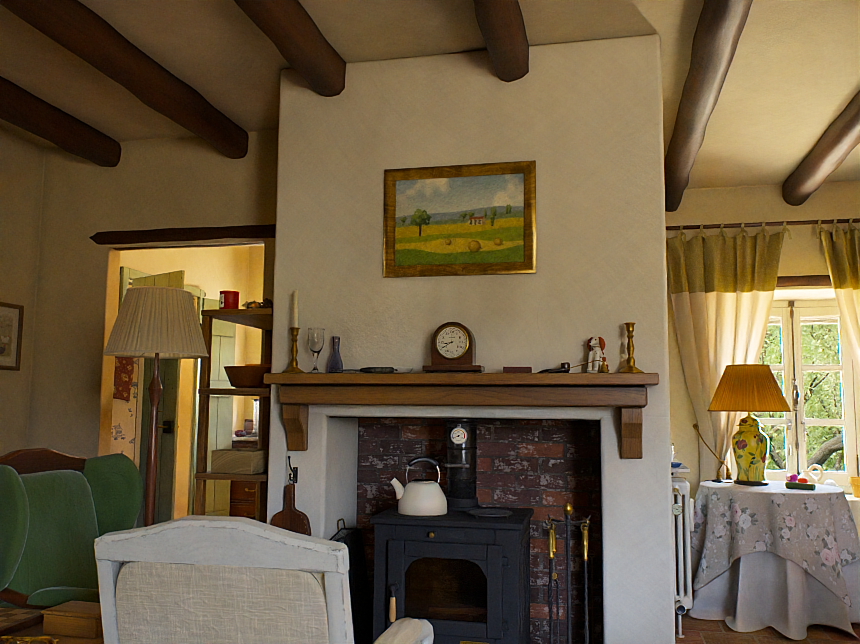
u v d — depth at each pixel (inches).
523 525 113.35
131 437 192.62
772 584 165.77
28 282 180.05
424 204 132.11
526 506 140.37
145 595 61.30
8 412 173.43
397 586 114.73
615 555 119.47
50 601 81.88
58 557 93.75
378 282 132.68
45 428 177.89
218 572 59.35
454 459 128.07
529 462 141.06
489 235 129.02
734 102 155.20
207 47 133.44
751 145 180.33
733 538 168.02
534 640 137.59
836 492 167.91
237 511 260.62
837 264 203.66
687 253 211.21
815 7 118.34
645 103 125.79
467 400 122.74
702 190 215.65
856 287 202.37
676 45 131.12
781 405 177.75
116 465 105.49
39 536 91.44
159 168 178.46
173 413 198.18
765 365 181.93
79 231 181.44
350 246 134.50
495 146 130.62
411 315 130.76
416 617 114.92
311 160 137.87
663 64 138.39
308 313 134.92
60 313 180.23
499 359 126.66
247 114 164.00
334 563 56.84
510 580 112.99
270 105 158.96
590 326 123.98
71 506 98.30
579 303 124.75
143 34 128.96
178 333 111.00
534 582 138.68
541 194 128.01
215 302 257.34
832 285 205.28
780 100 153.99
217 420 255.60
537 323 125.91
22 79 147.32
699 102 139.96
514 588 112.74
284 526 129.31
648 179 124.40
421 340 129.91
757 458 180.16
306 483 131.73
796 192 198.67
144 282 212.27
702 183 211.00
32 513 91.37
